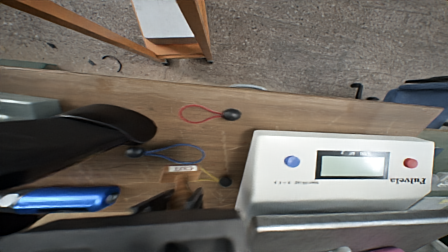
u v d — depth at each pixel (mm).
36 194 192
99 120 123
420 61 999
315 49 901
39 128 89
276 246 153
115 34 418
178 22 537
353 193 179
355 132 212
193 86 156
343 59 948
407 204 208
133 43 505
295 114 186
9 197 189
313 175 171
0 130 74
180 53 674
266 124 191
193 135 191
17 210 180
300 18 809
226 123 185
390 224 149
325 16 813
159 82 152
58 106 149
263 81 982
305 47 890
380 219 151
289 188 168
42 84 143
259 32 828
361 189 180
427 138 421
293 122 193
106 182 224
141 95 157
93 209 190
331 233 146
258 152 164
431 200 613
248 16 784
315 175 171
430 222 155
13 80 139
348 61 958
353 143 178
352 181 178
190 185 245
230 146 206
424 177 192
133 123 143
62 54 805
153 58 680
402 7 821
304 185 170
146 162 209
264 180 164
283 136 166
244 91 164
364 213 158
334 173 174
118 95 155
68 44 784
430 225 157
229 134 195
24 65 745
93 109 135
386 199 194
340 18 824
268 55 897
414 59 988
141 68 877
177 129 184
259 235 134
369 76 1026
